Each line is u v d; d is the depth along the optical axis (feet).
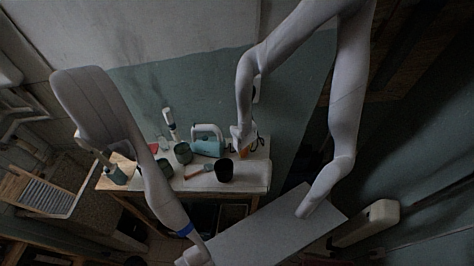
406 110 2.915
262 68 1.359
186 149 2.738
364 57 1.134
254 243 2.615
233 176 2.493
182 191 2.593
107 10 1.680
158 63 2.025
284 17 1.563
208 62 1.947
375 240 3.276
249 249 2.594
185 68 2.032
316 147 4.187
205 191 2.504
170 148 2.984
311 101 2.176
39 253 3.687
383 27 2.136
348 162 1.608
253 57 1.387
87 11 1.706
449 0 2.019
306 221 2.593
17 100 2.736
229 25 1.656
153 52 1.935
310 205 2.245
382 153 3.346
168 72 2.096
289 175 4.423
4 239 2.965
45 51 2.073
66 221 3.084
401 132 2.965
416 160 2.637
